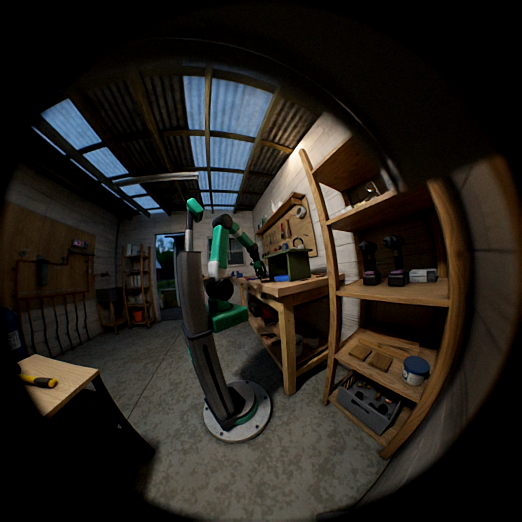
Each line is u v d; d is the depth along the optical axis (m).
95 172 0.492
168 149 0.818
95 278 1.047
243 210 2.830
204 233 2.445
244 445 0.227
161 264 45.100
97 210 1.019
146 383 0.503
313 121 0.698
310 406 0.435
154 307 1.878
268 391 0.616
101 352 0.580
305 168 0.541
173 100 0.358
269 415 0.405
